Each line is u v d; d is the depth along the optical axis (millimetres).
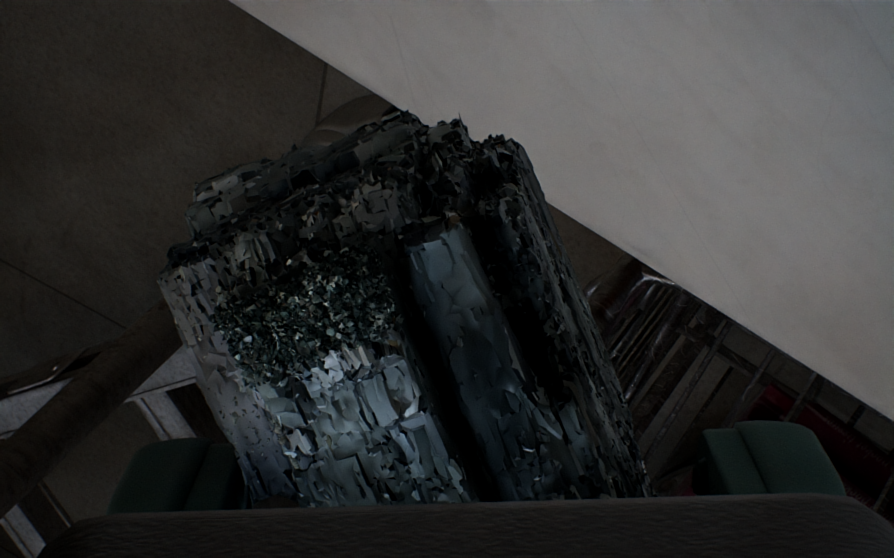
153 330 1167
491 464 160
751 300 394
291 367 151
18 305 1856
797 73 358
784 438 173
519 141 401
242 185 180
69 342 1848
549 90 389
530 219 169
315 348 150
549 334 163
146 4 1533
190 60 1544
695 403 1478
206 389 166
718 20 360
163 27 1538
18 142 1714
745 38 359
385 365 153
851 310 382
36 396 1427
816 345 392
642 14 368
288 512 68
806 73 357
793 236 379
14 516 1555
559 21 378
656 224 395
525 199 171
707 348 820
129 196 1679
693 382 830
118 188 1680
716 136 375
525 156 185
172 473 169
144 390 1359
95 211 1715
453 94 403
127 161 1654
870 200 365
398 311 156
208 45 1524
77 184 1706
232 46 1511
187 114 1582
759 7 354
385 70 409
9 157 1733
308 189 171
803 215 375
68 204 1728
